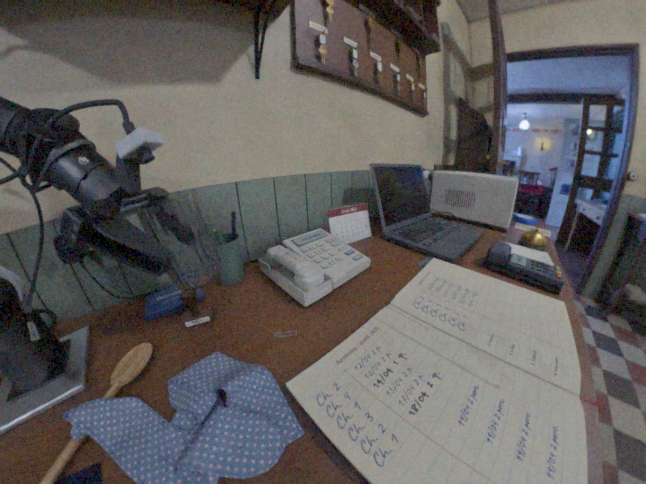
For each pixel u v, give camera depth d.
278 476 0.098
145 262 0.149
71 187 0.117
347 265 0.384
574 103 1.695
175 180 0.327
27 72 0.102
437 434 0.113
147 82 0.240
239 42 0.313
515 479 0.061
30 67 0.103
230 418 0.135
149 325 0.248
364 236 0.583
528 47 0.875
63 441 0.068
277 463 0.108
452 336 0.218
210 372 0.180
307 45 0.391
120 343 0.203
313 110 0.479
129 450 0.088
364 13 0.457
